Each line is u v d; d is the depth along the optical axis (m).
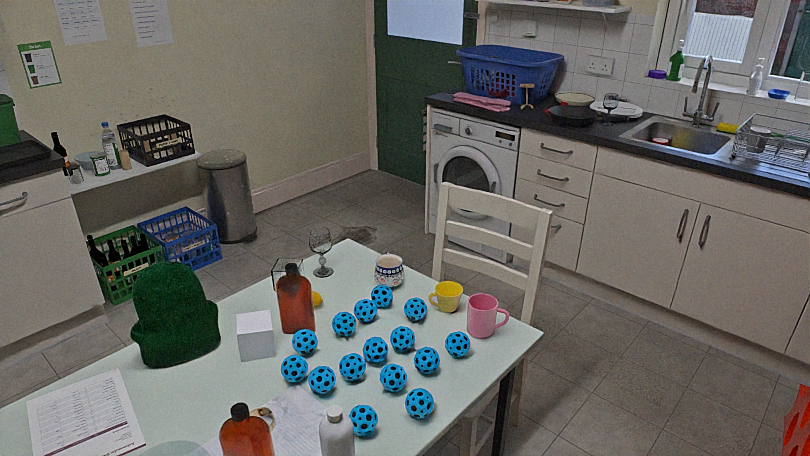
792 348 2.229
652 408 2.199
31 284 2.293
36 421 1.175
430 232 3.511
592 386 2.313
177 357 1.347
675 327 2.638
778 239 2.122
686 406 2.206
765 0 2.463
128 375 1.312
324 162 4.151
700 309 2.450
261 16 3.344
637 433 2.085
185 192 3.347
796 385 2.303
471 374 1.326
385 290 1.543
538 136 2.706
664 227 2.431
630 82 2.855
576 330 2.652
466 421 1.610
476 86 3.086
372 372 1.331
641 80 2.813
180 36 3.004
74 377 1.302
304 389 1.278
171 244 2.950
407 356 1.384
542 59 3.089
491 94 3.035
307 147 3.975
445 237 1.945
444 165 3.163
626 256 2.613
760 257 2.193
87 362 2.423
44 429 1.156
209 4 3.069
